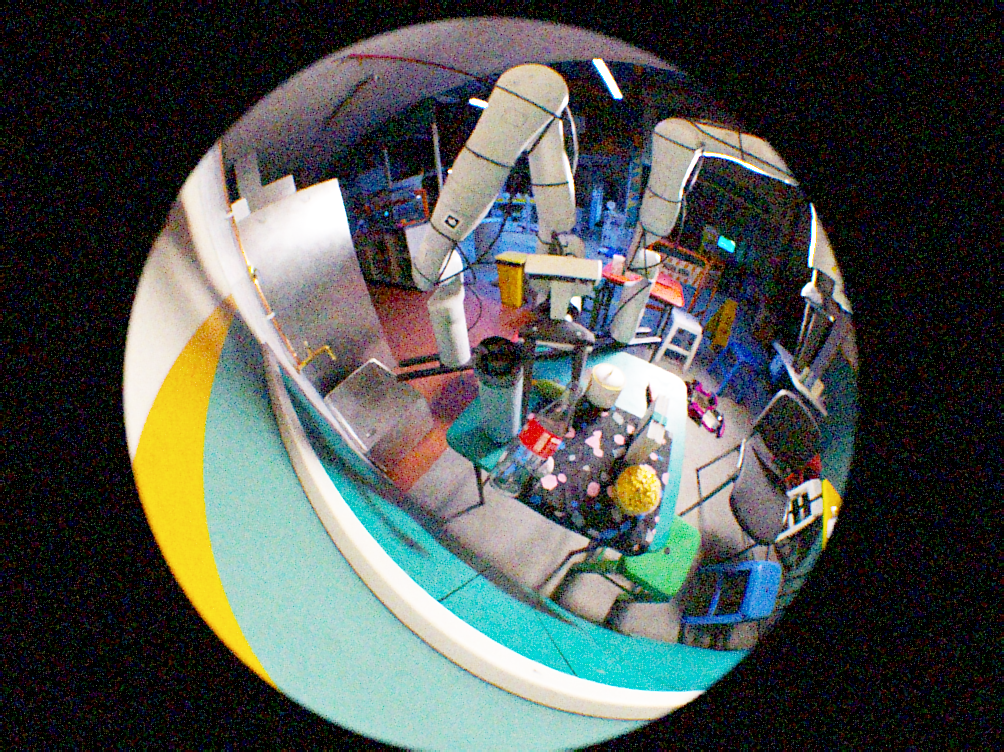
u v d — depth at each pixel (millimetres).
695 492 937
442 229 333
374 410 1437
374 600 89
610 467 458
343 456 413
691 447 1142
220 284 167
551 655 112
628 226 3567
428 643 75
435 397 1571
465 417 577
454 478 1176
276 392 225
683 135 109
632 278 1240
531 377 307
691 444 1157
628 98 1256
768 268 1813
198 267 82
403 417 1108
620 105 1504
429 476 1186
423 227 2275
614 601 656
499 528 986
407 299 2709
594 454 484
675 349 1547
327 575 77
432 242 366
